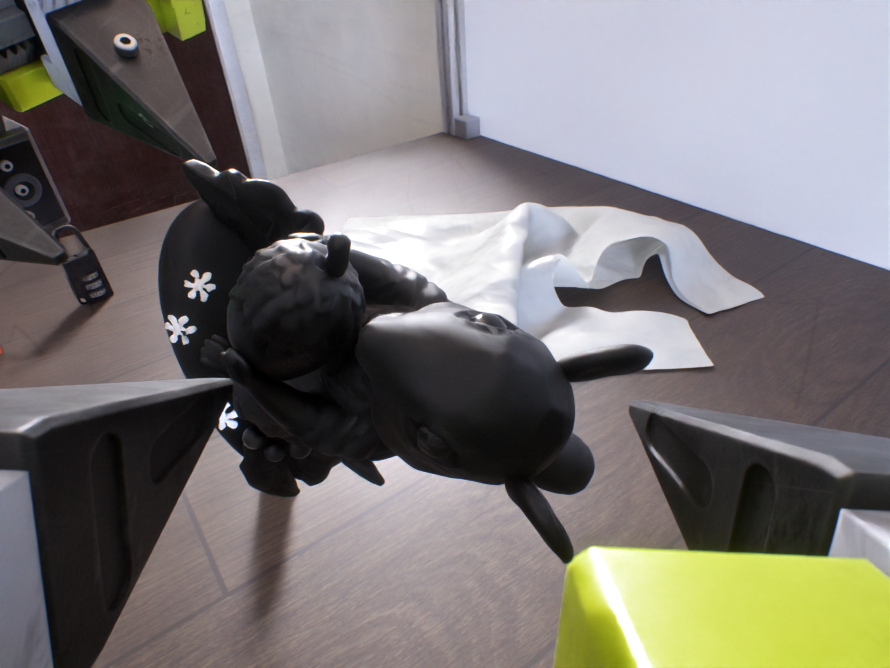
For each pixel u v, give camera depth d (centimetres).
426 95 134.6
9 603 5.4
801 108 49.3
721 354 41.1
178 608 28.1
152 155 203.7
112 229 66.6
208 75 202.7
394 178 74.1
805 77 48.1
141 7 17.2
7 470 5.6
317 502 32.8
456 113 85.5
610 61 63.0
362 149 172.3
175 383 10.0
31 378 44.2
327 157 196.0
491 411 8.8
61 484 6.1
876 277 47.9
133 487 7.7
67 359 45.9
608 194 65.4
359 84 158.6
